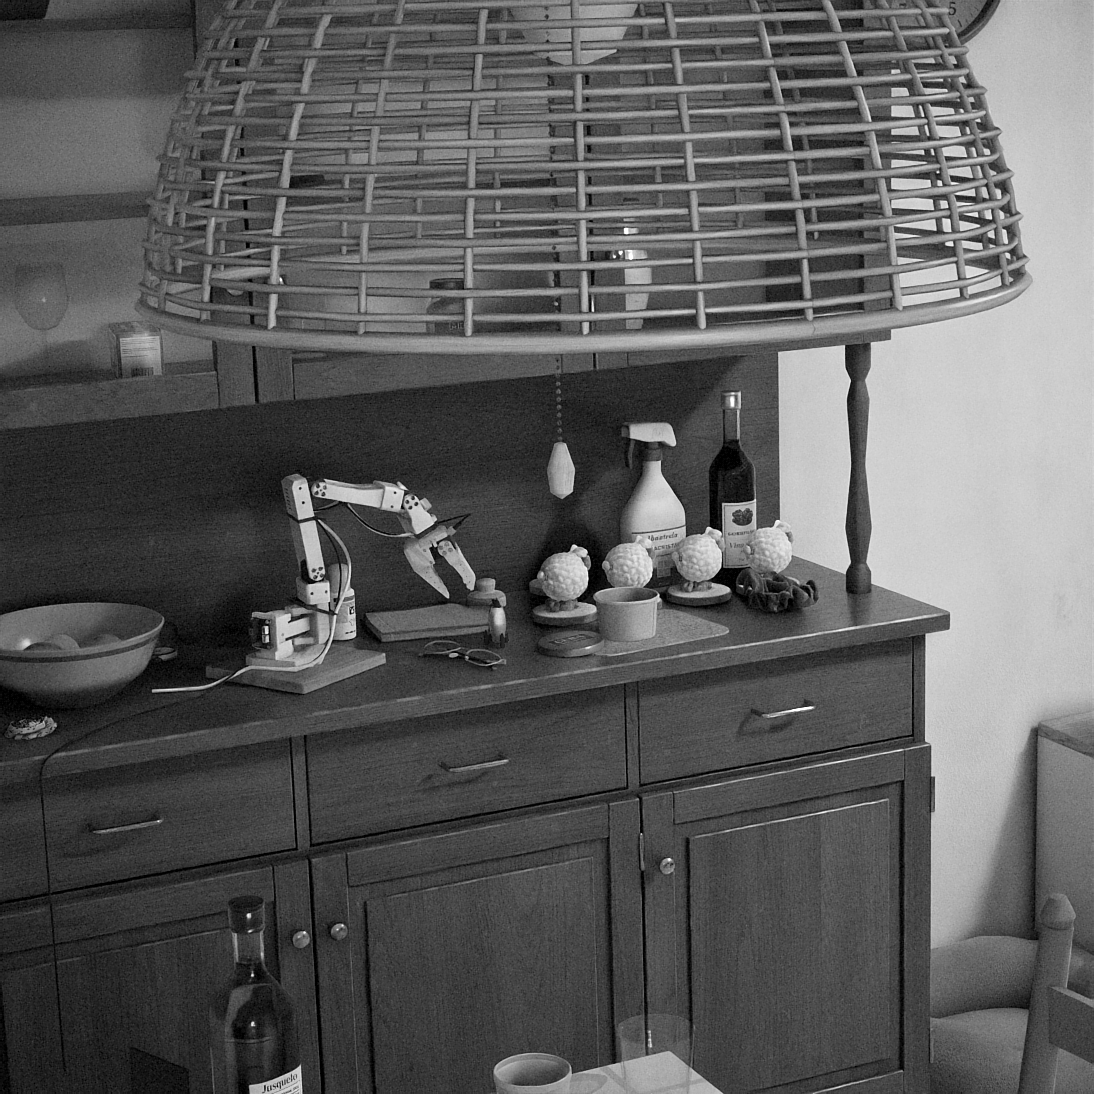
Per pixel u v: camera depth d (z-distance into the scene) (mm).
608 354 3324
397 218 1052
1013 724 4224
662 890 3400
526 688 3222
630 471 3760
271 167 1094
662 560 3648
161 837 3076
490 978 3306
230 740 3049
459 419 3615
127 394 3037
